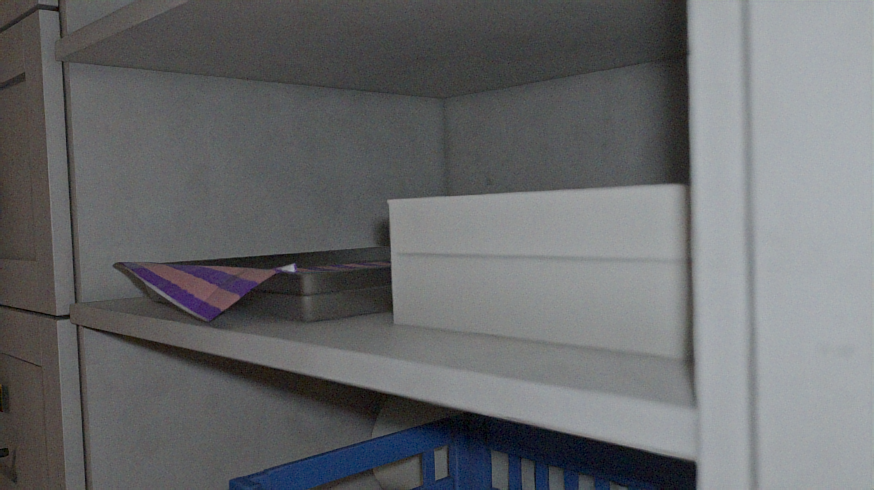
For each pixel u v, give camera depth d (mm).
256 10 575
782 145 252
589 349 416
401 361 403
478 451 759
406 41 697
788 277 253
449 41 704
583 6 596
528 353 410
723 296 269
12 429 891
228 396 854
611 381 339
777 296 255
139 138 785
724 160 266
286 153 902
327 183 941
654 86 842
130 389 781
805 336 250
